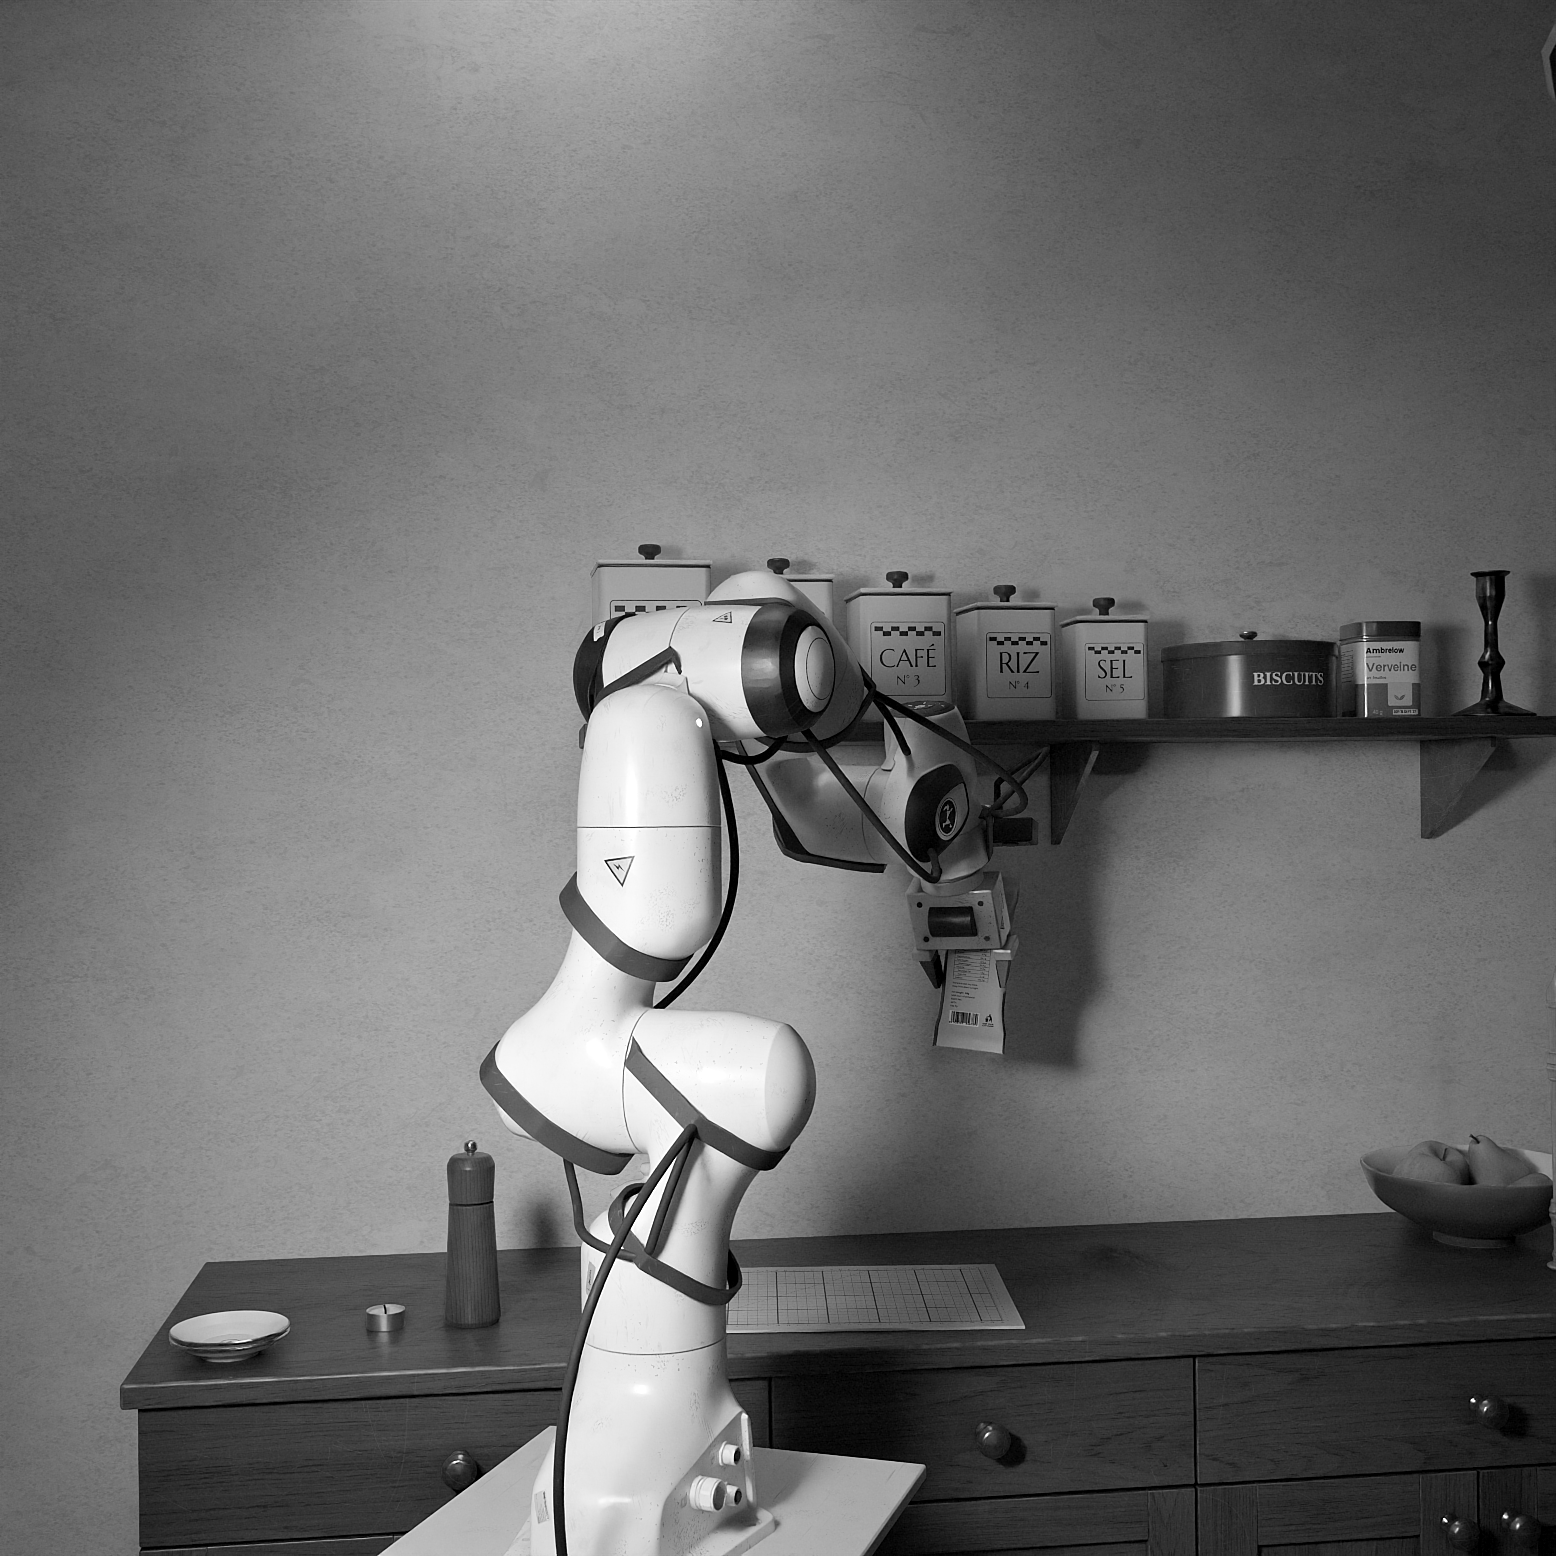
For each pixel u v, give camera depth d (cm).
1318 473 234.6
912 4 228.5
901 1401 181.5
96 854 216.2
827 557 226.9
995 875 197.2
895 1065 227.6
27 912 215.3
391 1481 175.5
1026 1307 193.0
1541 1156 225.4
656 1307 140.0
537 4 222.9
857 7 227.7
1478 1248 214.9
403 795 220.6
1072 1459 183.6
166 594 217.4
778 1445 180.0
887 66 228.1
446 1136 221.0
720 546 225.3
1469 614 236.9
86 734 216.2
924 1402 181.8
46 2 216.0
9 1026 215.0
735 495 225.6
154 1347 182.8
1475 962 236.8
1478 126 237.4
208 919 217.8
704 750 143.4
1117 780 231.2
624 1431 137.2
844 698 164.4
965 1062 228.7
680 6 225.0
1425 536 236.3
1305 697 212.9
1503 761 237.4
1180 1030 232.0
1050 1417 183.3
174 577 217.5
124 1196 216.4
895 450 228.0
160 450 217.3
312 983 219.2
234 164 218.5
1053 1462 183.3
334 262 219.9
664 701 142.4
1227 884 232.9
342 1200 219.5
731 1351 179.2
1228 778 232.9
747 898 225.5
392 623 220.5
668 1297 140.2
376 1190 219.9
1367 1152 234.9
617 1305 140.5
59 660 215.8
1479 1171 220.2
